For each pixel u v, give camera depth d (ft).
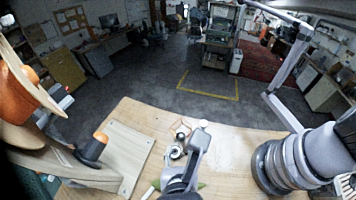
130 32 7.434
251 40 15.882
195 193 0.226
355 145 0.206
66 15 2.764
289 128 0.774
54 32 2.345
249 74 7.566
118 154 0.767
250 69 8.181
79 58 4.225
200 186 0.705
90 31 4.473
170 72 6.699
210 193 0.692
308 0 5.991
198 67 7.561
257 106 5.172
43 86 1.940
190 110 4.595
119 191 0.492
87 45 4.042
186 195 0.213
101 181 0.372
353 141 0.221
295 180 0.431
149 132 1.117
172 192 0.243
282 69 0.789
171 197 0.197
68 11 2.804
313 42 6.565
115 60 7.106
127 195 0.492
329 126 0.426
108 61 5.547
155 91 5.204
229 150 1.078
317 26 6.320
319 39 6.302
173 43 10.941
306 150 0.475
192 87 5.826
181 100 4.989
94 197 0.354
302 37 0.575
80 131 2.466
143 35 9.879
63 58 2.882
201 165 0.916
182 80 6.200
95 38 4.803
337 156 0.285
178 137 0.606
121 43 8.033
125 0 6.917
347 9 2.797
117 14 6.660
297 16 8.965
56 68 2.535
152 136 1.086
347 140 0.258
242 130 1.306
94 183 0.309
